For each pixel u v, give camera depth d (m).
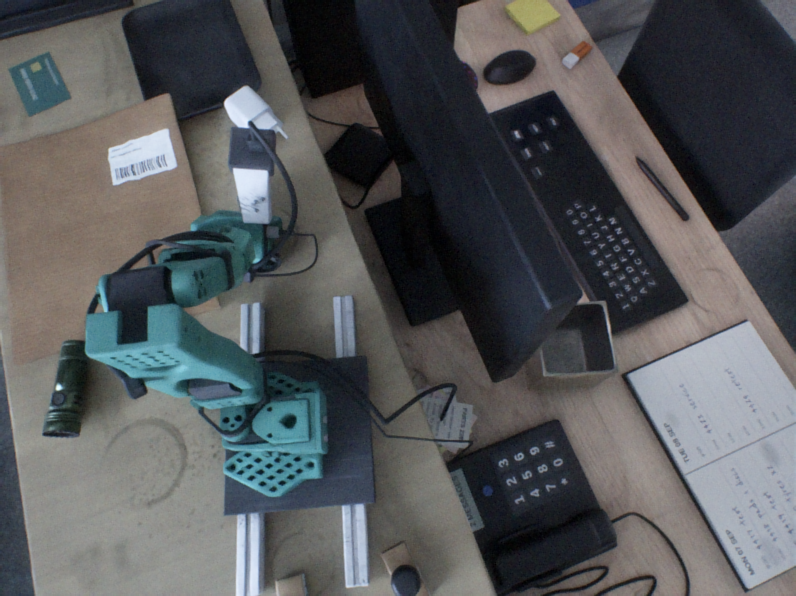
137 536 0.511
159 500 0.521
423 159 0.649
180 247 0.387
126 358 0.294
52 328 0.574
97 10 0.719
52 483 0.528
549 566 0.681
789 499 0.755
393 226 0.901
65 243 0.607
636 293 0.851
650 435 0.797
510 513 0.736
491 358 0.669
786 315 1.616
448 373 0.832
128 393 0.332
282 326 0.577
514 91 1.006
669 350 0.839
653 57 1.018
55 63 0.700
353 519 0.496
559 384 0.787
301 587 0.480
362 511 0.495
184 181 0.629
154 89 0.678
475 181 0.494
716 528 0.744
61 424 0.510
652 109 1.071
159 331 0.288
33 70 0.696
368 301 0.585
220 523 0.513
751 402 0.800
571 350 0.828
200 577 0.498
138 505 0.520
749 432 0.786
